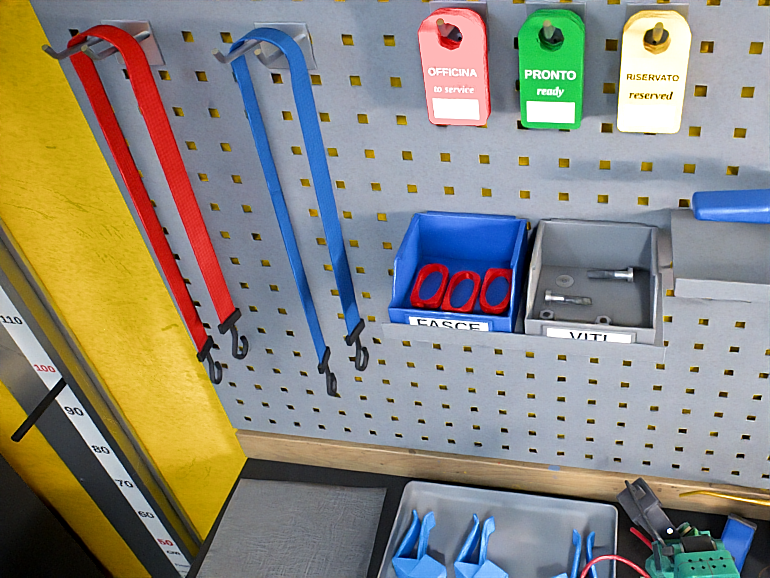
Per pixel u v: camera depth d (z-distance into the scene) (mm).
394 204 707
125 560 1443
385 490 1010
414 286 685
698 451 882
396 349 851
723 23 540
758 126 589
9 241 851
